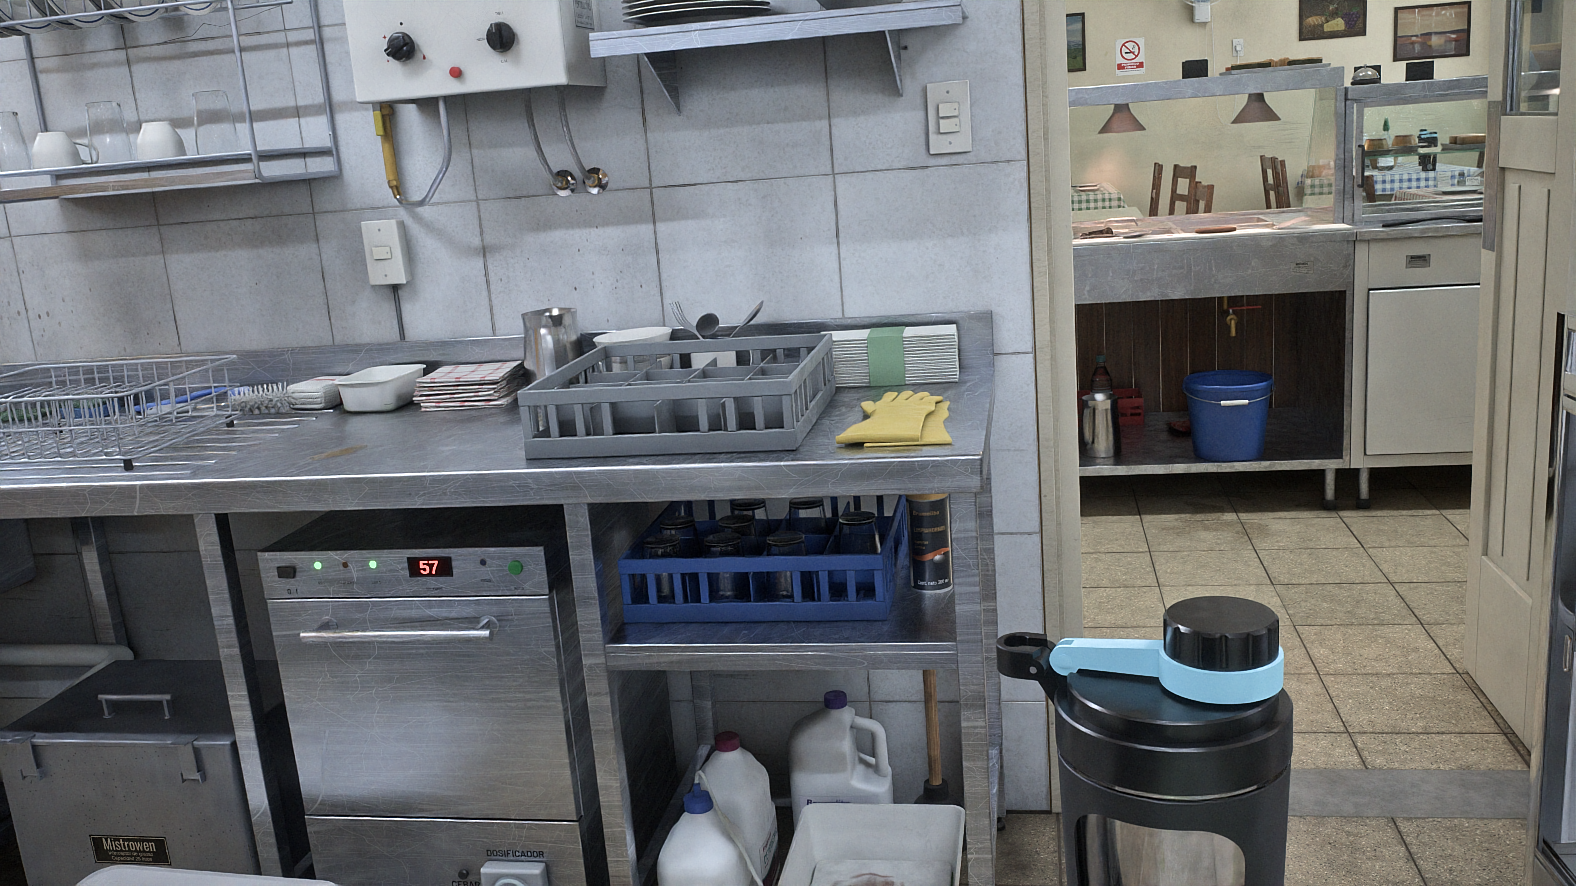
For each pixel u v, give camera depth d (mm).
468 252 2452
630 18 2084
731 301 2387
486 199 2422
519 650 1963
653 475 1806
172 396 2359
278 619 2024
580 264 2420
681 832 2072
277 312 2550
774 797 2616
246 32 2424
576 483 1828
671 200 2362
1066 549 2596
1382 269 3973
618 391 1858
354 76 2185
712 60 2289
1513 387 2638
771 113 2293
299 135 2455
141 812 2246
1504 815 2383
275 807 2104
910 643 1832
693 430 1963
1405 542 3841
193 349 2601
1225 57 9330
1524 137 2497
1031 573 2412
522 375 2478
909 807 2353
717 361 2298
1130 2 9352
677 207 2363
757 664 1880
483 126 2389
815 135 2289
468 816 2050
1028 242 2271
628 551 2010
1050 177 2356
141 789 2234
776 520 2224
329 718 2051
